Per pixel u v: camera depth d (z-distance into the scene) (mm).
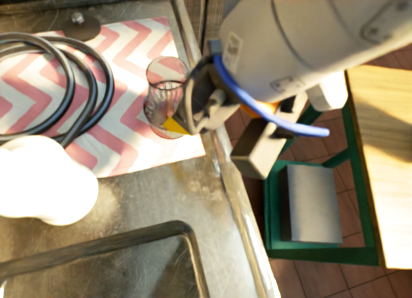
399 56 1608
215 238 313
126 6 466
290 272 1038
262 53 138
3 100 365
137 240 474
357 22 99
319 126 1339
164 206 324
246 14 139
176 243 567
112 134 358
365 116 482
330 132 1330
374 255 400
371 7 93
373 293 1028
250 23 137
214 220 322
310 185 935
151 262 547
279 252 805
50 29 430
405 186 429
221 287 292
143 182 335
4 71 386
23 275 517
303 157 1257
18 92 374
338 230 875
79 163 328
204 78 194
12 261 304
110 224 310
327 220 886
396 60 1591
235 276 298
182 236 573
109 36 432
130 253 551
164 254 555
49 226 303
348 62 123
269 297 281
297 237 855
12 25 427
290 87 152
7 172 200
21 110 362
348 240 1109
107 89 372
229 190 335
